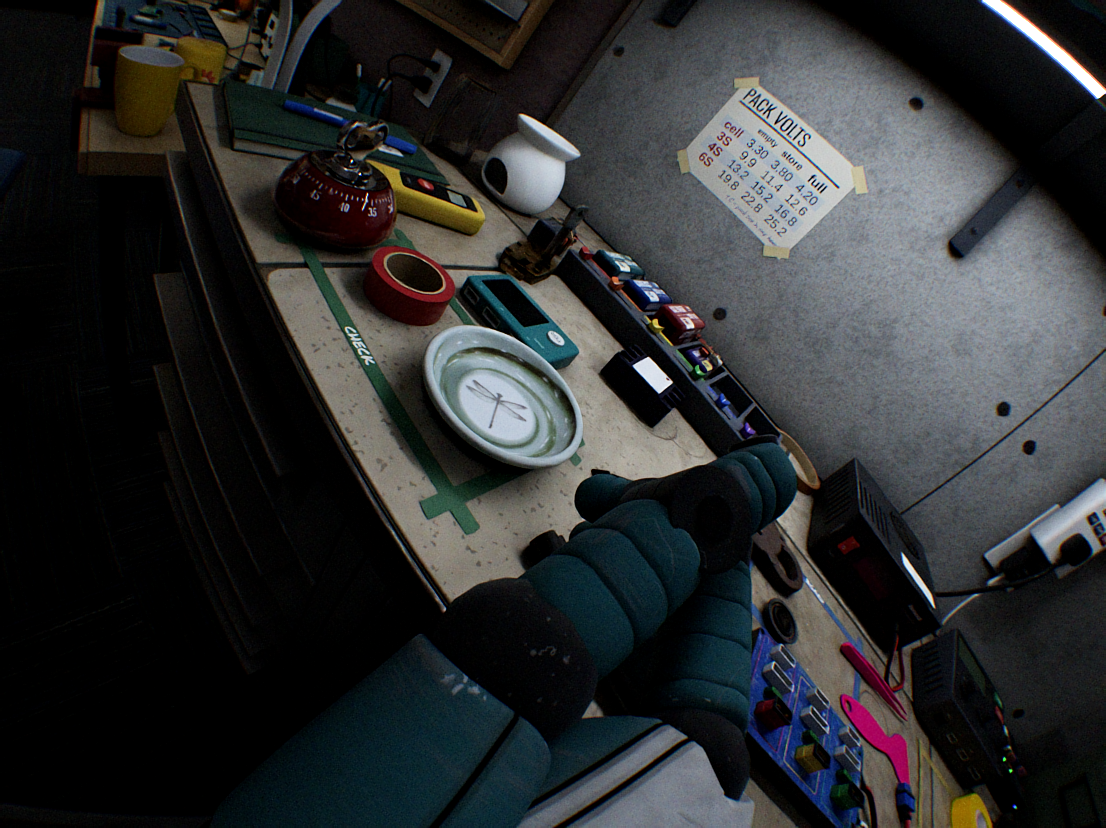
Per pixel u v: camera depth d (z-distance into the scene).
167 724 0.551
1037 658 0.379
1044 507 0.370
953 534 0.444
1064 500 0.353
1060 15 0.150
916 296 0.430
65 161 1.063
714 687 0.054
